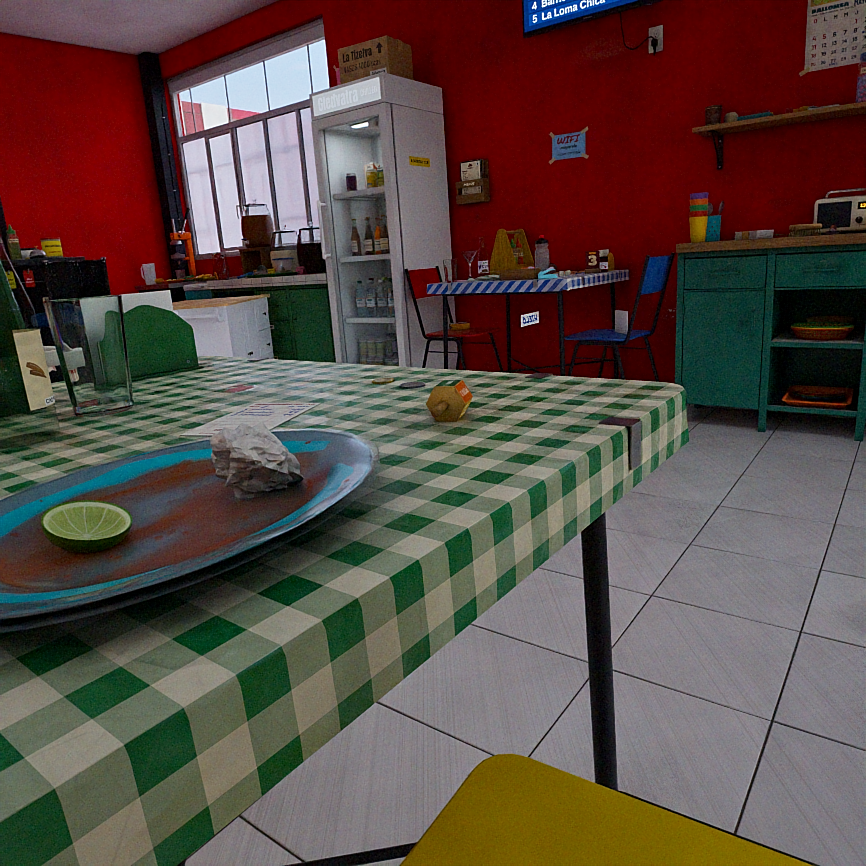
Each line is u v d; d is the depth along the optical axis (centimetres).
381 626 27.6
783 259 274.4
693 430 307.2
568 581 176.2
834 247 262.4
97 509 33.7
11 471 48.1
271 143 500.4
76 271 326.7
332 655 25.4
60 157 505.7
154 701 20.8
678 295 303.8
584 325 377.3
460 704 130.6
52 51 491.9
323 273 431.7
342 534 32.8
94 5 434.2
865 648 138.3
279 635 24.1
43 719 20.2
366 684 27.1
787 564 176.3
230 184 537.2
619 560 185.7
